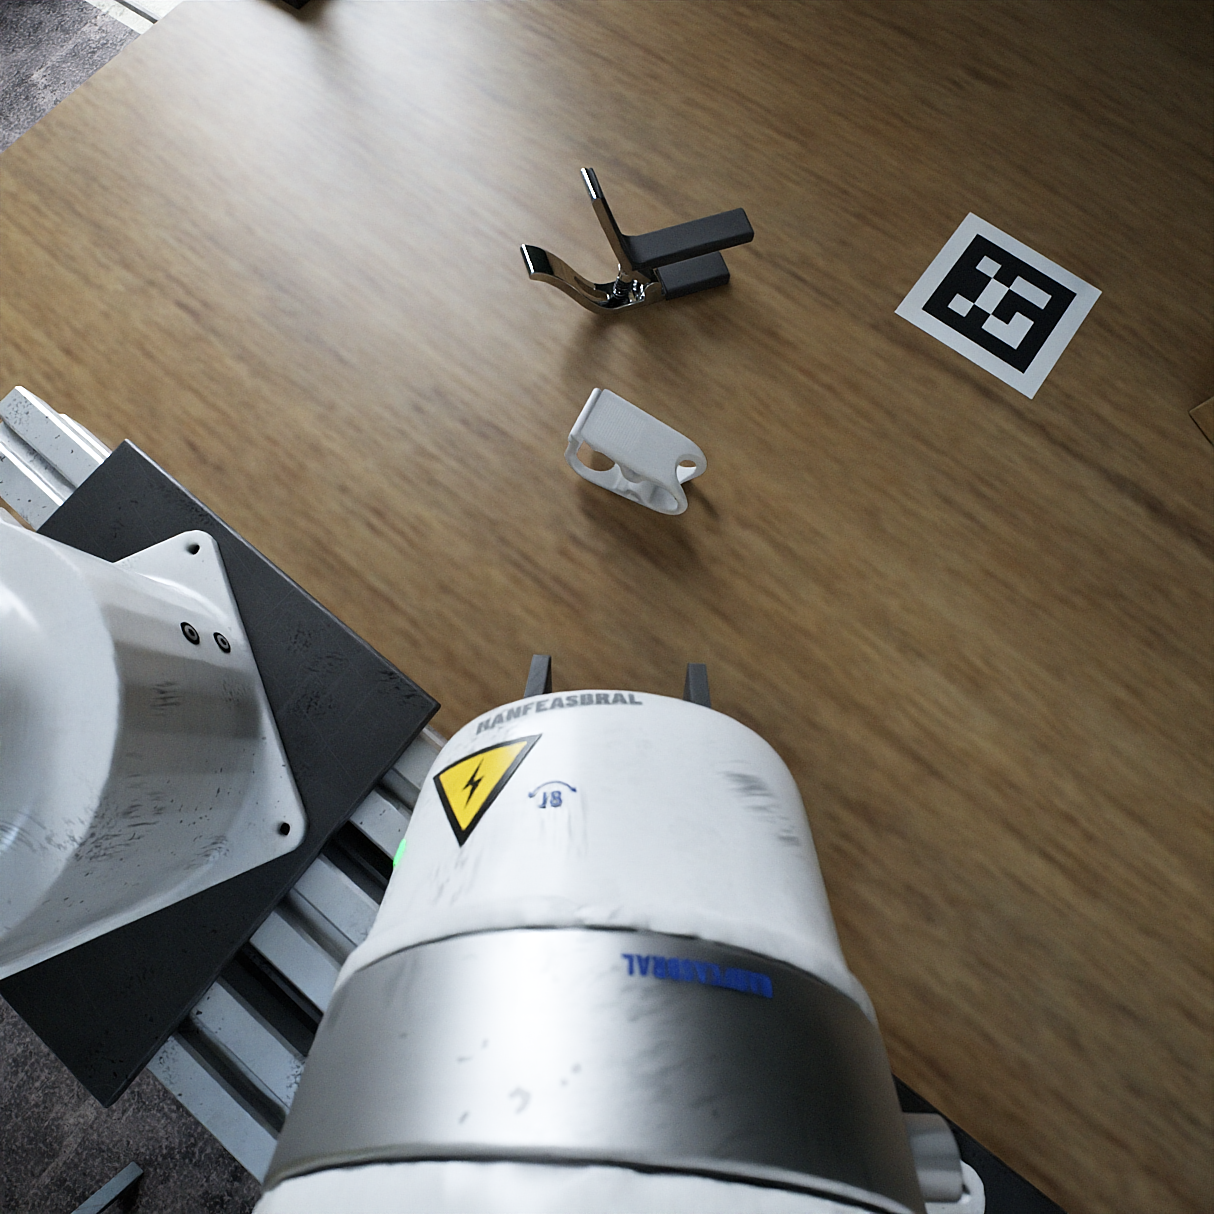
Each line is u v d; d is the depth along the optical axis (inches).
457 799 4.02
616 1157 1.98
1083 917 10.16
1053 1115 9.55
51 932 6.78
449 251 12.95
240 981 8.89
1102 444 11.91
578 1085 2.13
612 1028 2.28
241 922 8.58
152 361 12.50
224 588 9.39
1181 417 12.02
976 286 12.65
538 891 3.25
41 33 57.38
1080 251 12.83
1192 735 10.75
